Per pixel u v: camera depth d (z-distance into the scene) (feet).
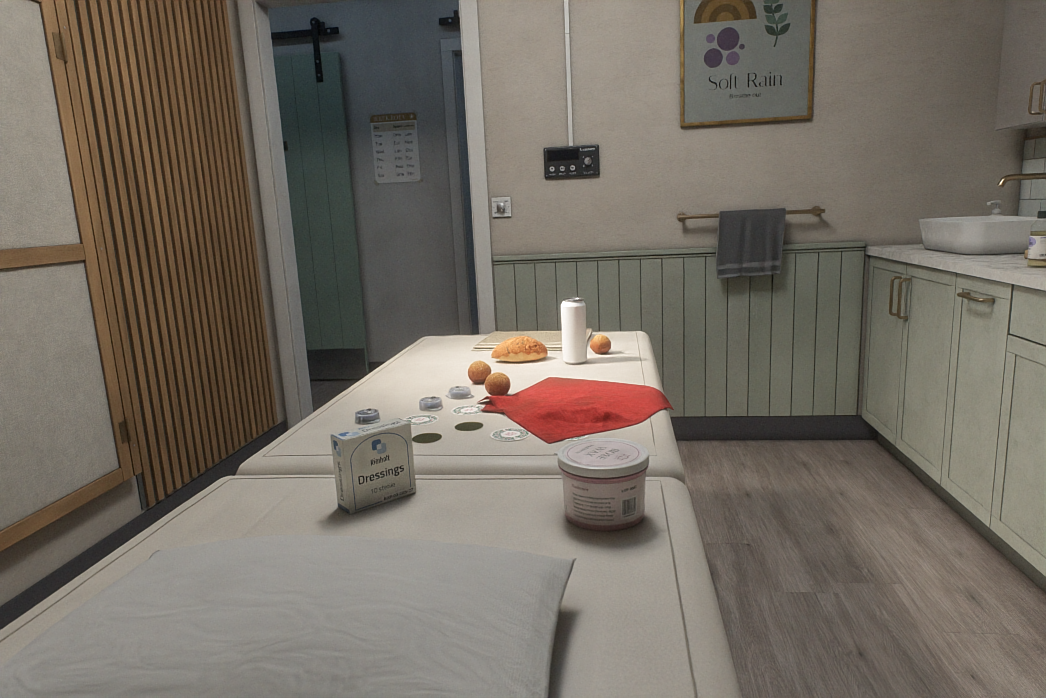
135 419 7.880
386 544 2.058
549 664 1.710
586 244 10.301
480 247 10.473
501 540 2.653
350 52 14.388
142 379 8.007
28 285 6.387
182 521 2.979
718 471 9.426
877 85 9.382
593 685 1.834
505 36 9.854
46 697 1.544
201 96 9.278
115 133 7.656
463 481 3.282
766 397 10.397
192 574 1.879
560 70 9.853
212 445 9.361
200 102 9.295
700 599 2.235
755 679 5.334
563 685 1.839
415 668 1.528
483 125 10.107
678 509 2.883
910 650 5.581
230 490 3.303
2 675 1.650
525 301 10.561
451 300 15.187
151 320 8.183
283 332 11.154
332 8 14.255
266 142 10.561
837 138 9.578
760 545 7.375
